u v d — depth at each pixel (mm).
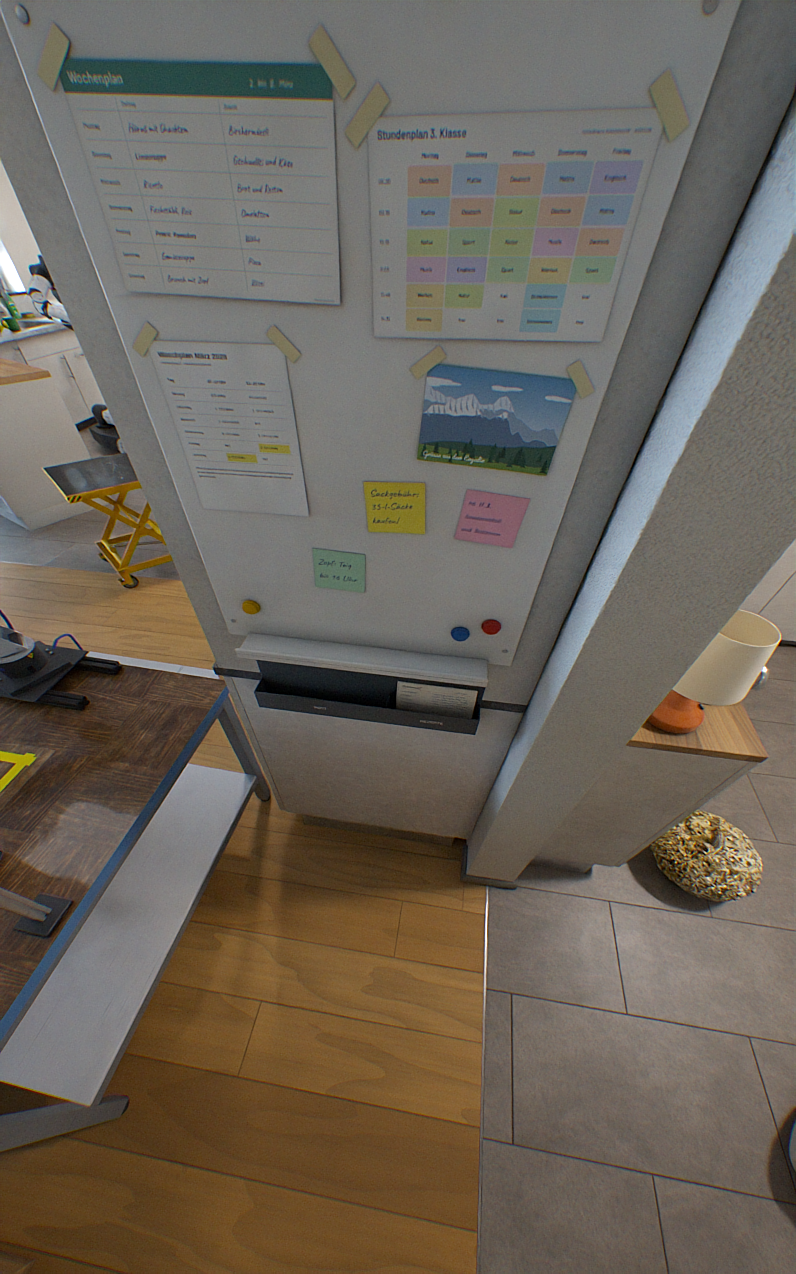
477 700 892
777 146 331
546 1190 992
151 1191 979
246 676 953
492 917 1385
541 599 682
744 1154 1037
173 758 989
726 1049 1171
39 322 4153
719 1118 1078
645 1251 935
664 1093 1108
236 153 367
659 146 333
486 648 763
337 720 1032
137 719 1065
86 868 817
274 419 525
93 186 396
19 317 4213
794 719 1985
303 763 1226
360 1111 1075
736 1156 1034
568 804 968
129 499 3431
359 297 428
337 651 791
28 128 384
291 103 343
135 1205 965
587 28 301
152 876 1246
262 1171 1003
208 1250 924
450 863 1501
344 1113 1072
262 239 405
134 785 940
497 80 322
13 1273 856
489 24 305
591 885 1460
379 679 888
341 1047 1158
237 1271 906
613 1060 1150
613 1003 1236
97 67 344
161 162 378
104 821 882
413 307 426
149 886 1227
